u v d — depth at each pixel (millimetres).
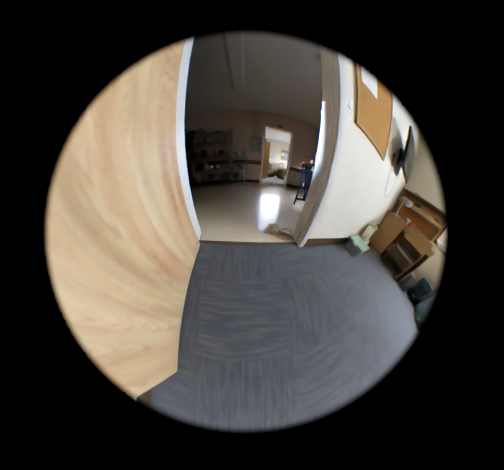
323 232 657
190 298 397
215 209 1230
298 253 700
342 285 408
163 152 196
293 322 307
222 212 1166
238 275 557
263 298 441
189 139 2368
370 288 266
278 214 1193
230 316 353
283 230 895
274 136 3152
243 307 399
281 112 1099
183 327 250
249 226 958
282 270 586
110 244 67
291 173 2613
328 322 243
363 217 514
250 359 164
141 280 150
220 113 1238
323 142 279
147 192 187
